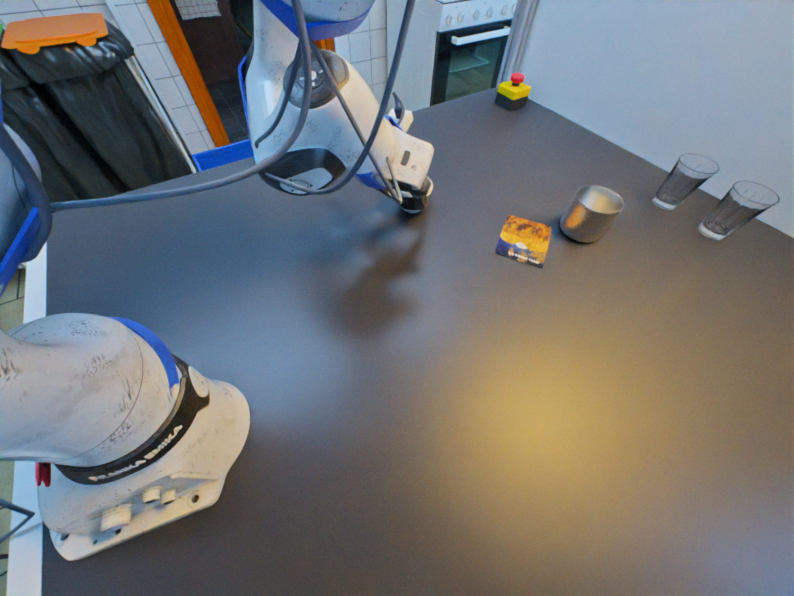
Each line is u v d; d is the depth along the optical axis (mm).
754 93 610
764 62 585
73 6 1465
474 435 415
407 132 867
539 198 709
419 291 551
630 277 579
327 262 586
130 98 1492
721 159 689
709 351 494
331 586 328
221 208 669
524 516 365
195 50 2731
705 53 642
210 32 2700
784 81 575
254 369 463
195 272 567
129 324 288
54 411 193
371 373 462
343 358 475
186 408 306
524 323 517
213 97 2792
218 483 370
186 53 1726
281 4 215
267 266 578
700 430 425
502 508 370
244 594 323
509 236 635
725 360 485
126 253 590
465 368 470
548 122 915
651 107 753
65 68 1292
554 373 468
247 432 410
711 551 350
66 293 535
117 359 234
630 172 775
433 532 355
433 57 1860
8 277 182
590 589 330
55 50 1252
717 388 459
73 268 567
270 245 609
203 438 340
